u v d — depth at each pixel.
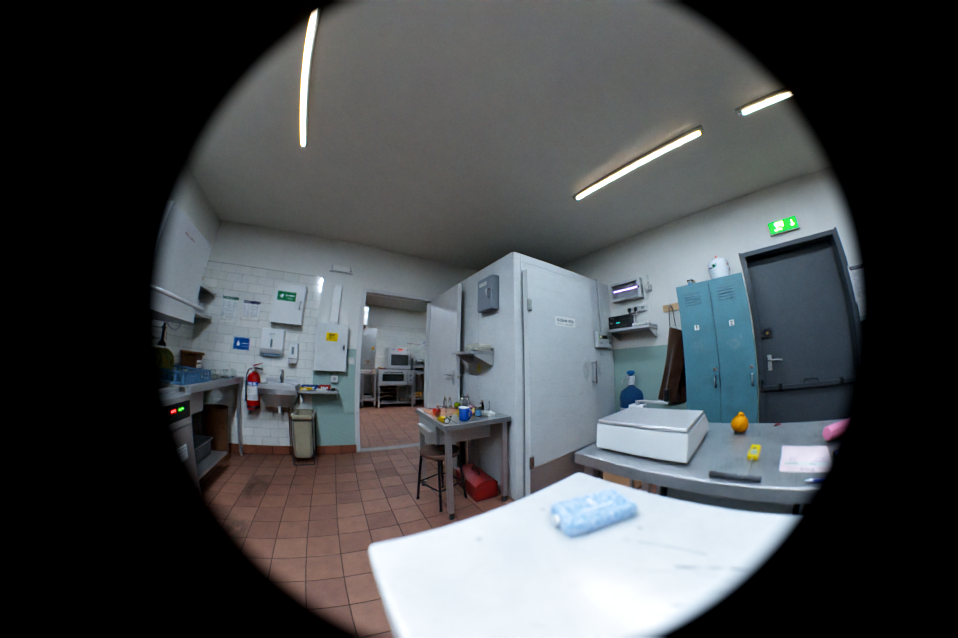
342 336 2.550
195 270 0.925
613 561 0.258
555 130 1.420
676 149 1.434
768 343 1.637
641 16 0.613
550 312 2.174
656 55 0.800
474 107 1.242
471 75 1.026
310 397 2.283
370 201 2.088
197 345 1.535
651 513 0.363
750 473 0.389
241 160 1.191
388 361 5.646
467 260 3.616
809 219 1.238
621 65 0.908
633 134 1.378
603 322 2.853
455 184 1.972
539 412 1.902
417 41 0.792
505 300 2.133
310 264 2.500
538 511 0.426
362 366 5.876
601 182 1.884
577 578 0.235
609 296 3.041
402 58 0.871
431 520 1.380
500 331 2.141
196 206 1.260
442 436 1.690
